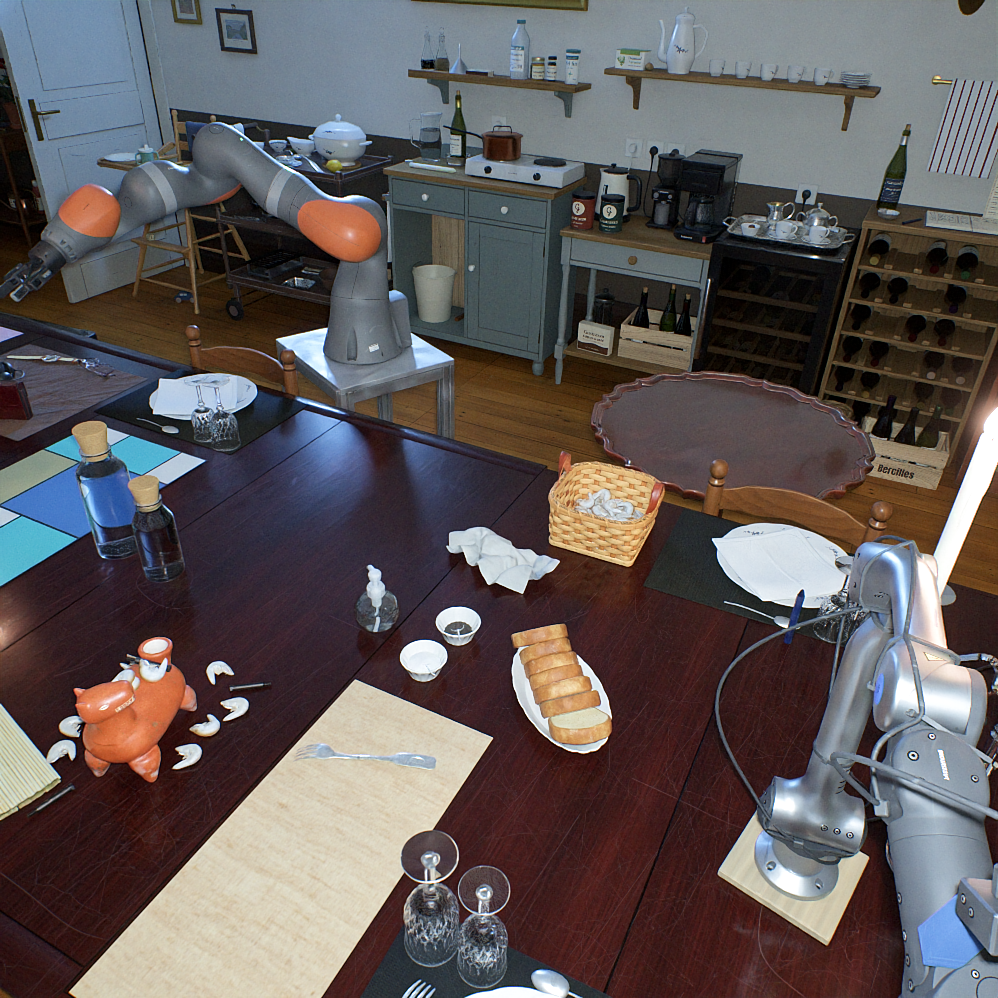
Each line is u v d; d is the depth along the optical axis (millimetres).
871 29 3191
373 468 1920
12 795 1147
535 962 982
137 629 1445
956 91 3110
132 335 4462
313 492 1828
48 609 1481
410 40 4045
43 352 2408
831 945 1012
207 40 4569
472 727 1283
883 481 3414
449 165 4075
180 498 1792
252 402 2177
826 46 3284
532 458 3487
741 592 1575
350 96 4337
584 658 1417
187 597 1520
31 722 1265
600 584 1587
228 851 1092
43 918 1012
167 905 1028
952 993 511
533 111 3938
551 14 3693
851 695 922
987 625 1520
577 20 3656
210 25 4515
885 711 657
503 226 3856
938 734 619
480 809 1160
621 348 3923
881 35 3186
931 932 526
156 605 1499
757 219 3544
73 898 1034
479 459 1969
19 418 2056
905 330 3485
